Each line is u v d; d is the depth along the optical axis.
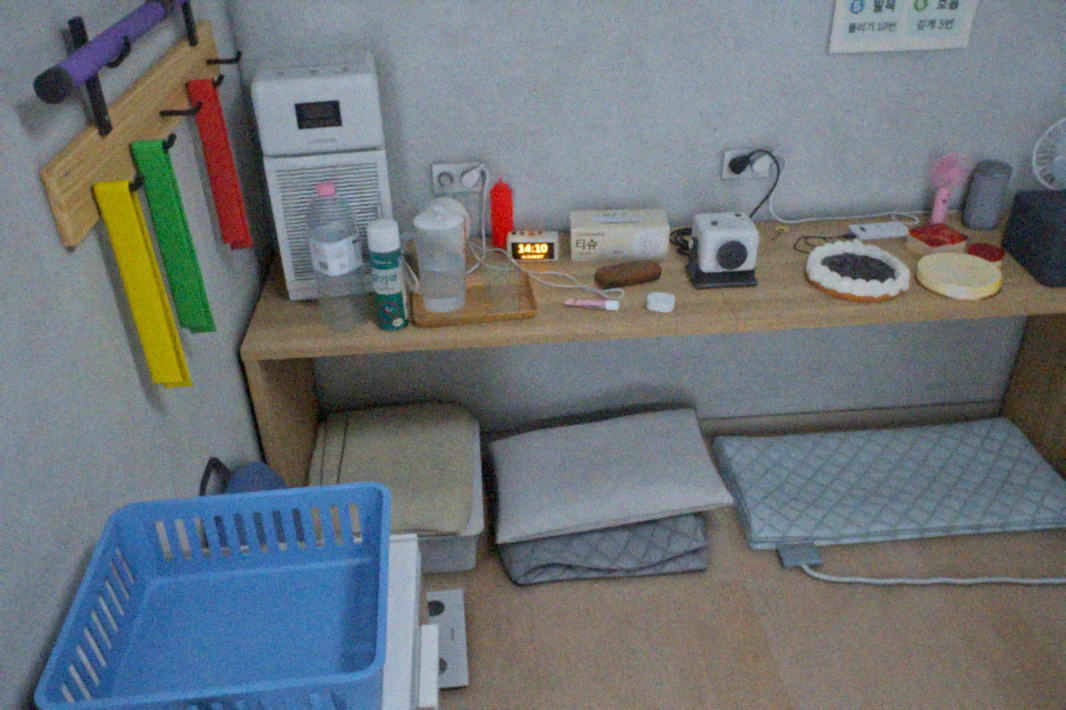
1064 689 1.942
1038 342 2.542
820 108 2.216
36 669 1.007
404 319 1.918
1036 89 2.231
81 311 1.174
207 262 1.733
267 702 0.994
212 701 0.885
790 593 2.190
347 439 2.416
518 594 2.208
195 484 1.585
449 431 2.437
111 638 1.028
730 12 2.079
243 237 1.756
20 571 0.985
